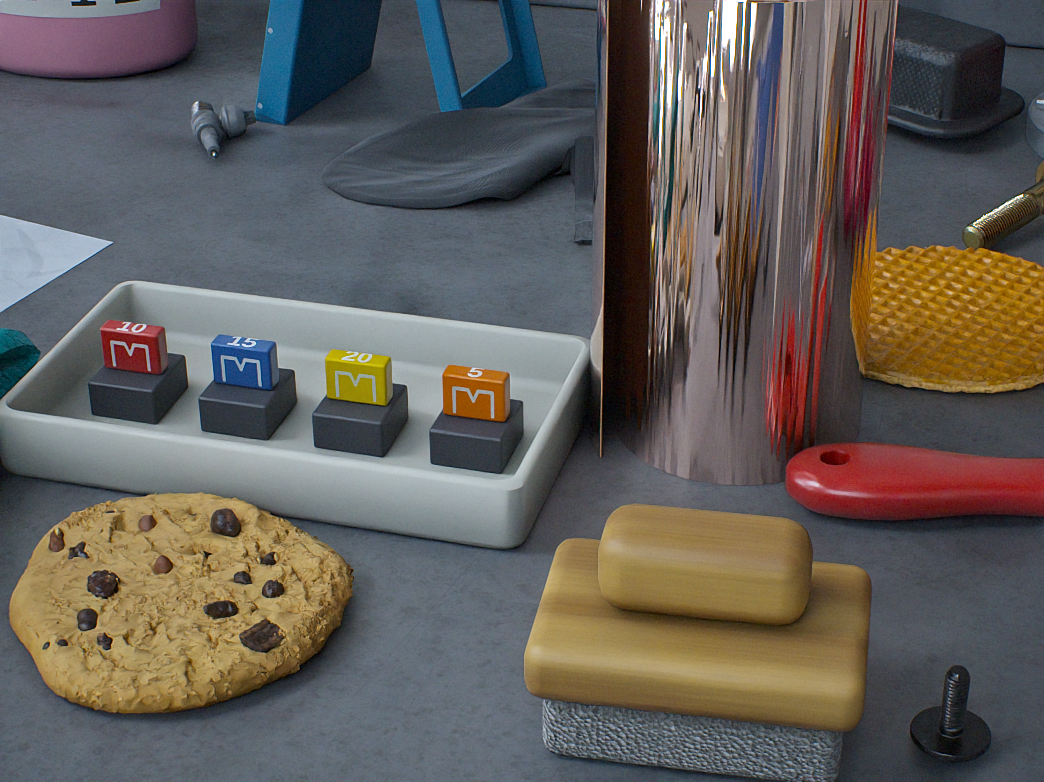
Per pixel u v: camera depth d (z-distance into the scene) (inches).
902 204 29.49
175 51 34.37
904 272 27.04
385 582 21.15
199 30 36.34
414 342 24.66
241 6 37.49
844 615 18.32
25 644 19.93
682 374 22.28
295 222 29.06
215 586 20.31
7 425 22.62
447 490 21.38
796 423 22.49
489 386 22.58
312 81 32.56
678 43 20.50
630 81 21.39
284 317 25.01
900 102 31.62
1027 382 24.61
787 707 17.66
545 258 27.96
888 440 23.62
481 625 20.47
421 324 24.50
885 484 21.76
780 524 18.08
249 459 21.91
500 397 22.61
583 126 30.74
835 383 22.58
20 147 31.59
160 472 22.34
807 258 21.48
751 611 17.93
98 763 18.62
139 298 25.47
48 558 20.80
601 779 18.39
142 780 18.41
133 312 25.59
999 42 31.36
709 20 20.19
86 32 33.56
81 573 20.57
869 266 22.40
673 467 22.92
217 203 29.66
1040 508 21.78
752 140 20.69
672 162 21.17
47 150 31.48
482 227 28.87
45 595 20.21
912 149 31.31
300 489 21.92
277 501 22.08
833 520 22.13
